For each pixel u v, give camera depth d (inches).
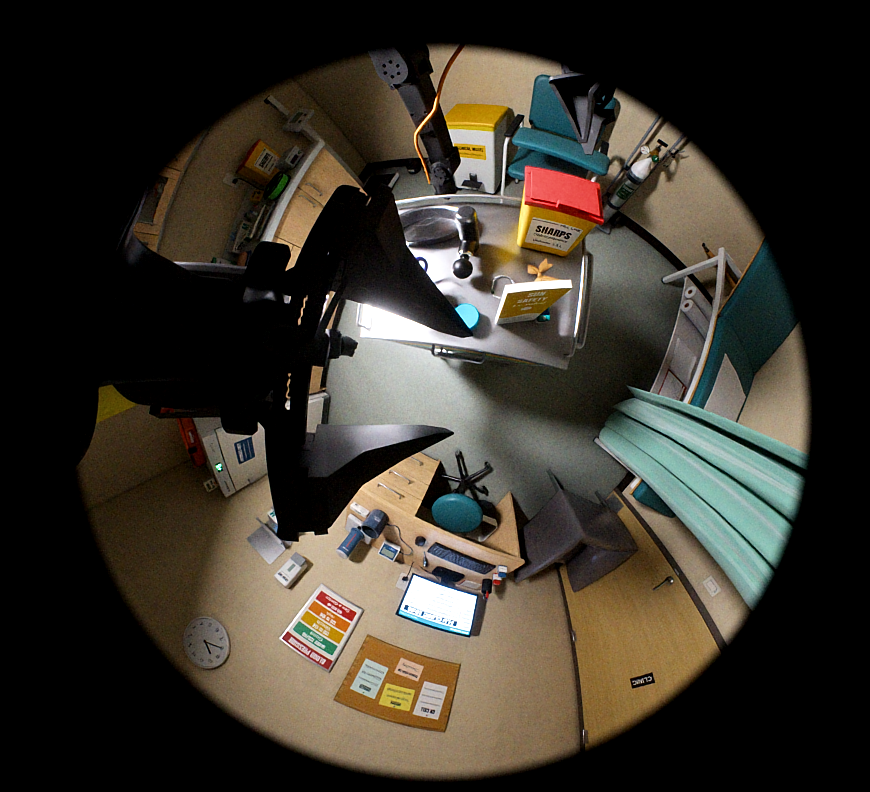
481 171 23.91
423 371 55.09
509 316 12.93
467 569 36.66
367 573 35.78
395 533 38.29
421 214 12.91
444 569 38.14
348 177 21.90
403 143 21.32
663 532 22.05
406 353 54.80
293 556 27.97
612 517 34.56
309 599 22.88
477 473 55.45
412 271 2.42
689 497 9.53
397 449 3.06
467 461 60.04
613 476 47.27
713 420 9.06
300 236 25.44
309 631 16.43
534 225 8.92
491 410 53.14
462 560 34.84
